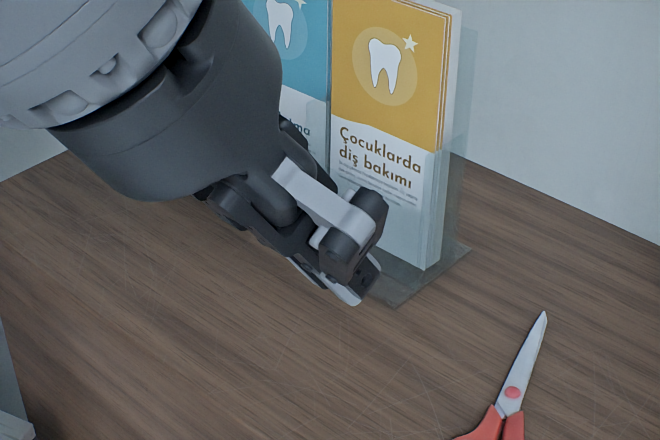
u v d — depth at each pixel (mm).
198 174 303
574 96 801
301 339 686
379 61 687
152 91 275
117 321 700
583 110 800
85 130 282
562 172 844
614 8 737
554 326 697
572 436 605
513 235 793
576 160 827
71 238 786
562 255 769
